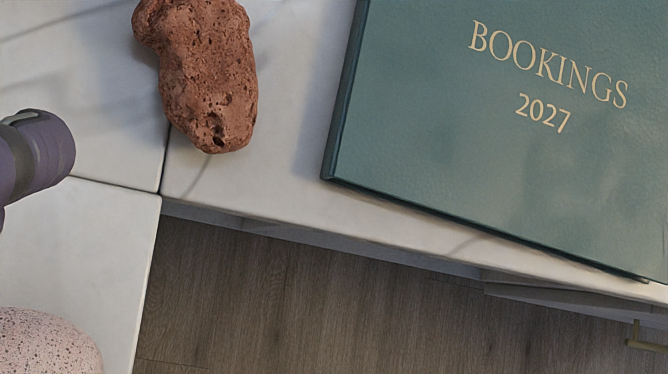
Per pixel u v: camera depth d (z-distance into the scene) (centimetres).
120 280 34.4
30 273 33.3
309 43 38.2
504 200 38.9
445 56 38.5
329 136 37.7
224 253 125.9
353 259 133.0
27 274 33.2
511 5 39.9
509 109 39.4
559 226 39.8
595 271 42.5
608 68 41.6
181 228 124.0
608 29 41.8
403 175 37.2
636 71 42.1
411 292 136.0
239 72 33.1
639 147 41.8
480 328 139.8
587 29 41.3
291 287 129.1
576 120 40.7
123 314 34.4
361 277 133.2
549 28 40.6
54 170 13.0
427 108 37.9
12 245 33.1
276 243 128.8
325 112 38.2
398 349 134.4
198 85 32.6
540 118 40.0
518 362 141.7
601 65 41.4
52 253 33.6
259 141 37.0
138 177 35.0
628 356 149.5
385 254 124.5
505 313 141.6
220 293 125.2
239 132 33.6
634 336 115.5
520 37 39.9
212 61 33.0
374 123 37.0
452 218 39.7
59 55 34.3
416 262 126.1
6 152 11.5
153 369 121.0
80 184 34.2
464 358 138.3
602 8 41.7
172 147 35.6
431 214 39.4
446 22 38.6
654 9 42.9
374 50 37.2
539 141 39.8
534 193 39.5
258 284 127.3
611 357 148.3
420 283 136.7
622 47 42.0
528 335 142.8
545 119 40.0
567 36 40.9
